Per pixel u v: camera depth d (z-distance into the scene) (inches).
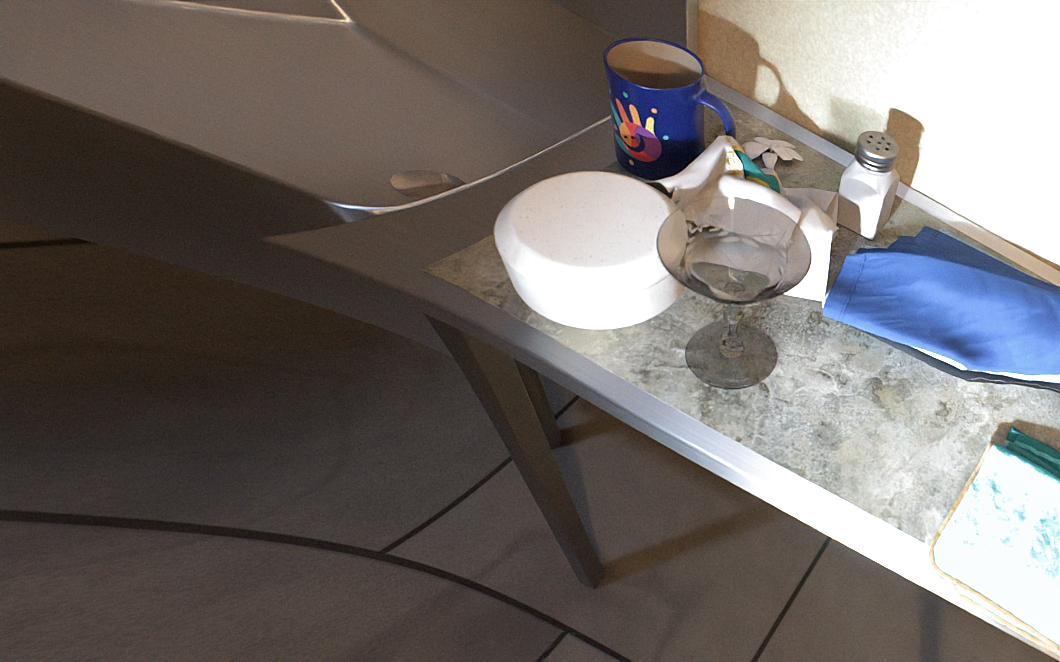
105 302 46.51
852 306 21.93
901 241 25.14
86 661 37.93
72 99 27.28
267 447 43.06
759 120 27.42
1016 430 21.92
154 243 23.63
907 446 20.37
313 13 32.34
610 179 18.91
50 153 20.79
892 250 24.31
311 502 41.75
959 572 18.17
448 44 31.74
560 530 34.50
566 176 18.41
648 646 41.92
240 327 46.80
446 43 31.75
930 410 21.50
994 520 19.24
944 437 21.05
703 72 21.77
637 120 21.27
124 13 29.81
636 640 41.87
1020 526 19.33
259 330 46.88
